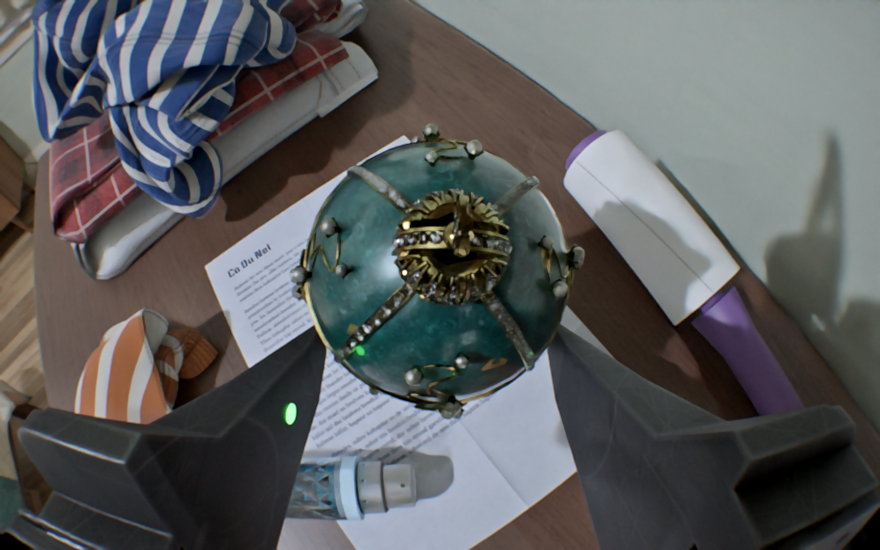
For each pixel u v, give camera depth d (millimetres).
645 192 216
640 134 308
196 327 269
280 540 199
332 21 359
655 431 69
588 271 256
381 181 91
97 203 268
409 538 196
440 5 434
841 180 169
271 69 299
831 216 186
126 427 52
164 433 56
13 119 1465
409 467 197
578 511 192
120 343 211
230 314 270
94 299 291
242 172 330
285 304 269
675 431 68
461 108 331
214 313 272
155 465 50
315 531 201
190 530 55
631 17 245
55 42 215
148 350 216
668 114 271
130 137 247
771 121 197
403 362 88
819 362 202
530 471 206
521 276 86
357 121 338
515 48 377
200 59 214
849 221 174
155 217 302
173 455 55
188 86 226
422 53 372
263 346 257
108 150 287
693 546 51
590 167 232
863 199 159
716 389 210
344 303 89
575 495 197
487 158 98
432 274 68
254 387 86
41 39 224
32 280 1445
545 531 190
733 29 185
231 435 72
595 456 90
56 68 245
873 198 152
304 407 105
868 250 167
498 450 214
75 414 50
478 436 219
